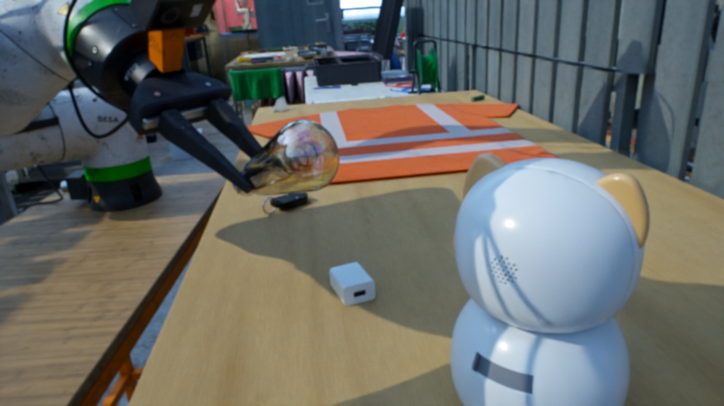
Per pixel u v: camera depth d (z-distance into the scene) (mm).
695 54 785
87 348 625
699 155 798
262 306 544
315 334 491
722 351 432
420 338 475
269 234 722
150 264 831
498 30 1563
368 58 2832
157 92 499
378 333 486
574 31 1127
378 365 443
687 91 809
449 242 662
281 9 5658
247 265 636
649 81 970
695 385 397
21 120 584
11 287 786
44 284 789
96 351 618
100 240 937
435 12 2269
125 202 1079
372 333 487
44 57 556
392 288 563
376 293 555
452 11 2015
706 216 687
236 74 2995
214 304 554
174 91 513
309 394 415
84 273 815
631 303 507
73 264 849
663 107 868
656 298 512
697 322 472
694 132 3291
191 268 638
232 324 516
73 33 520
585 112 1115
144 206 1096
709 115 770
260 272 617
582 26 1104
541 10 1272
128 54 522
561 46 1191
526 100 1412
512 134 1148
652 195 769
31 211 1111
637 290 528
